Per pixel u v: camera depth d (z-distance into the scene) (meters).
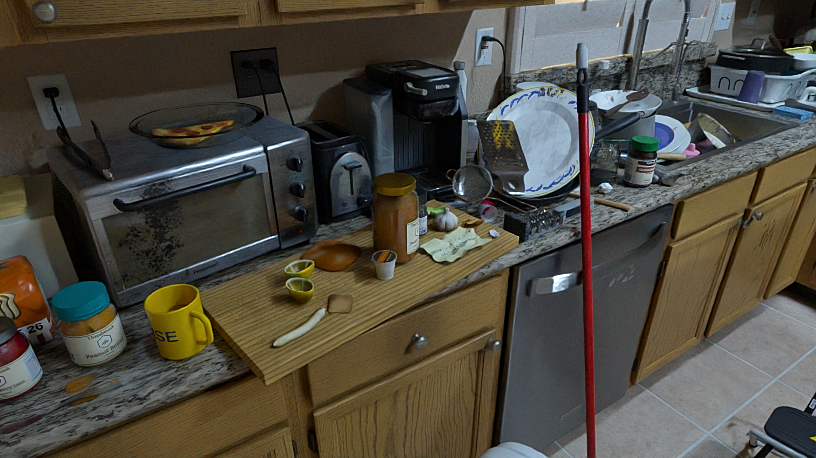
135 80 1.150
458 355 1.162
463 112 1.302
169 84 1.190
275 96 1.338
